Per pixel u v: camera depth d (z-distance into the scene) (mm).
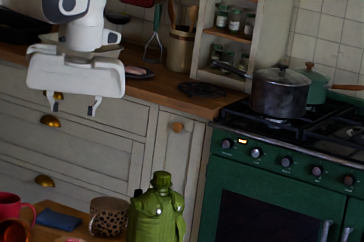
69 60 2075
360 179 3580
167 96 3864
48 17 1944
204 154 3885
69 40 2031
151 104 3947
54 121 4154
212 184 3850
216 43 4241
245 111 3943
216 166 3826
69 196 4225
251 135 3660
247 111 3947
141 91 3908
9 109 4265
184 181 3959
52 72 2070
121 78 2083
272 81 3734
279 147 3697
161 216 2436
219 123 3723
